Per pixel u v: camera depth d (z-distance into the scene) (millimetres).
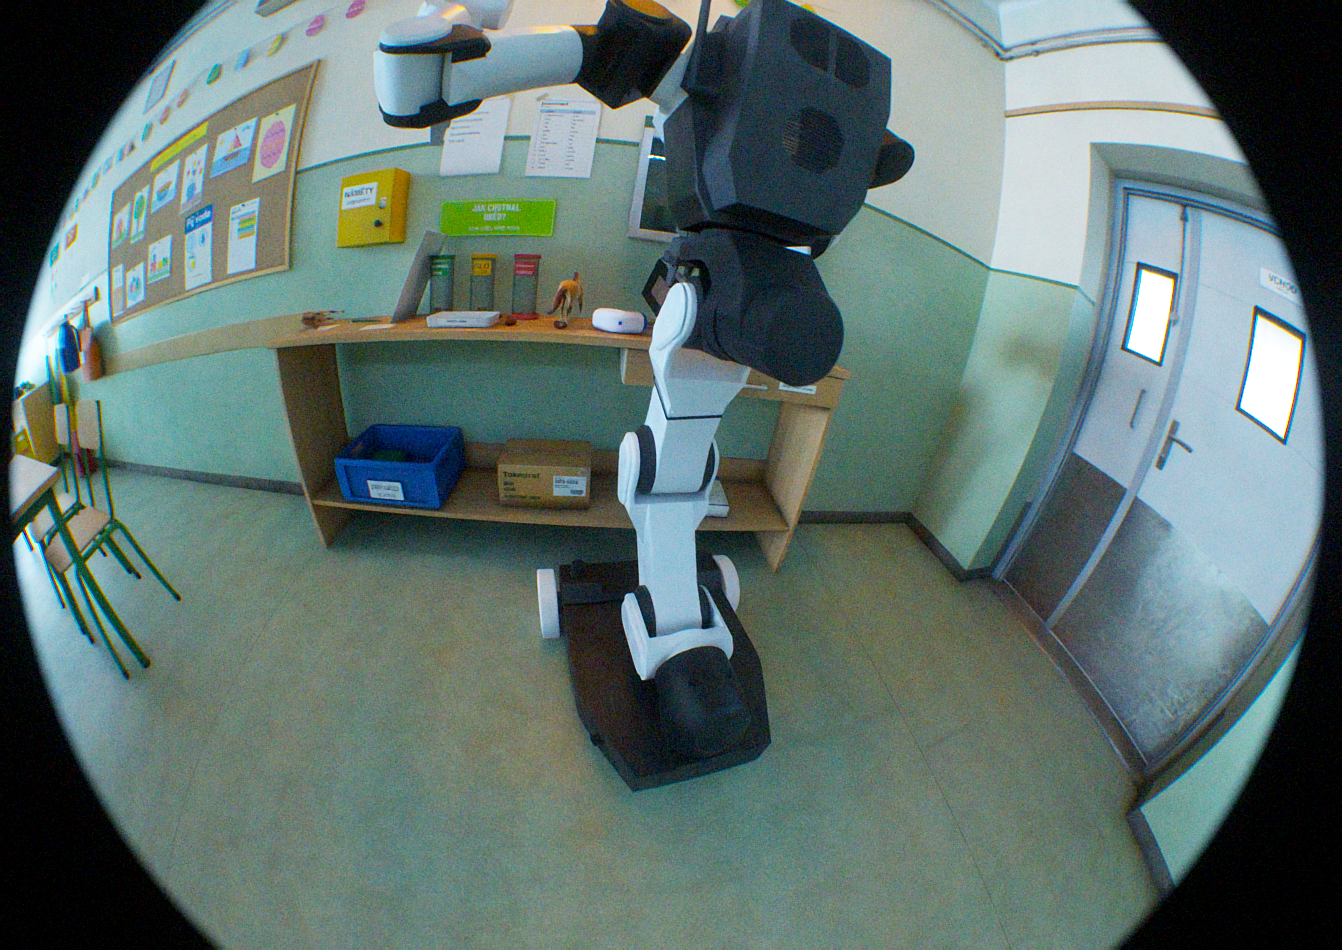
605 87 370
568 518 1233
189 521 929
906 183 1090
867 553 1642
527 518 1198
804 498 1299
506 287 1146
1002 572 1501
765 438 1558
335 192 828
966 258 1255
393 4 459
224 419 1082
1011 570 1472
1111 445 953
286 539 1095
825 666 1077
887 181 486
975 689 962
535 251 1105
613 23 267
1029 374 1155
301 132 640
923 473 1788
